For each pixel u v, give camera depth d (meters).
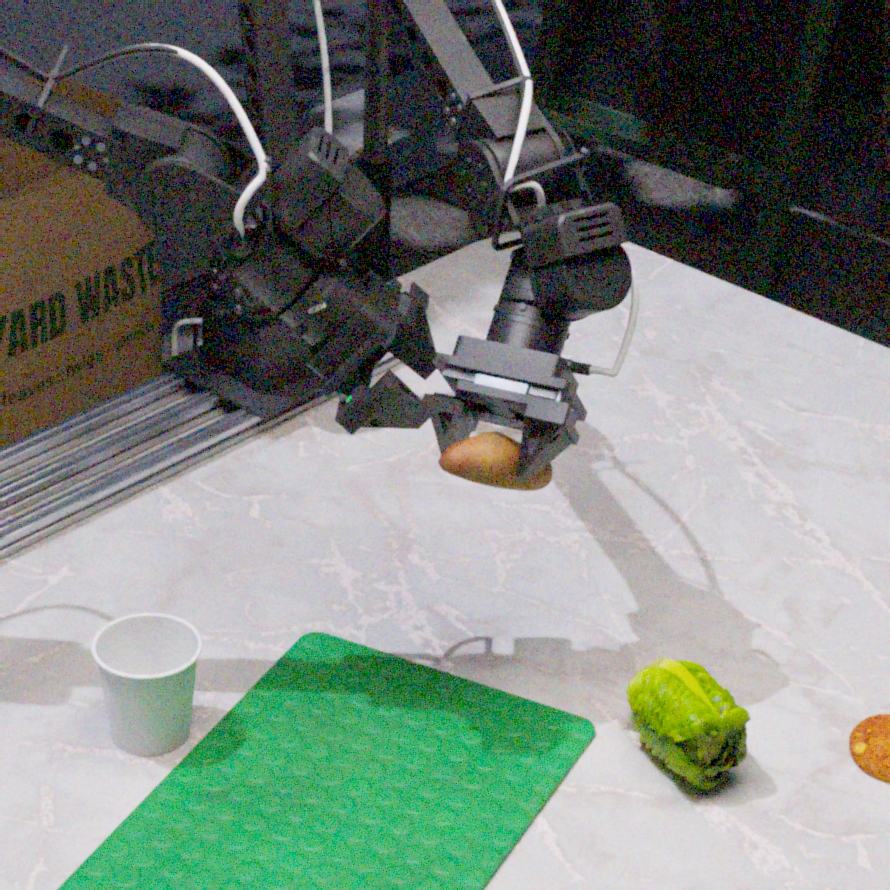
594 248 1.639
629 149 3.917
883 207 4.194
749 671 1.838
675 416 2.180
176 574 1.925
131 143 1.583
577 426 2.157
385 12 1.789
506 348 1.678
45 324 2.947
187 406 2.129
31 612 1.871
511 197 1.693
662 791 1.706
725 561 1.972
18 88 1.581
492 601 1.908
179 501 2.022
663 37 3.922
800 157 3.800
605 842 1.655
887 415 2.196
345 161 1.604
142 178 1.579
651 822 1.676
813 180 4.431
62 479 2.028
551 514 2.025
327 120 2.032
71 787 1.686
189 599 1.895
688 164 3.847
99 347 3.053
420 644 1.853
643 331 2.324
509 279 1.707
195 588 1.909
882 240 4.215
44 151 1.589
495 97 1.717
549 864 1.633
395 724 1.756
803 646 1.869
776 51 3.789
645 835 1.663
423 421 1.631
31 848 1.627
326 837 1.642
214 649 1.837
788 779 1.723
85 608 1.879
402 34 1.775
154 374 3.183
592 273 1.645
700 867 1.636
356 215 1.591
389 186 3.488
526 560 1.962
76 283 2.971
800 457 2.124
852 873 1.636
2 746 1.723
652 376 2.245
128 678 1.670
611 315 2.351
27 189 2.851
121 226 3.010
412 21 1.757
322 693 1.786
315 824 1.654
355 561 1.951
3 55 1.590
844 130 4.645
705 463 2.109
